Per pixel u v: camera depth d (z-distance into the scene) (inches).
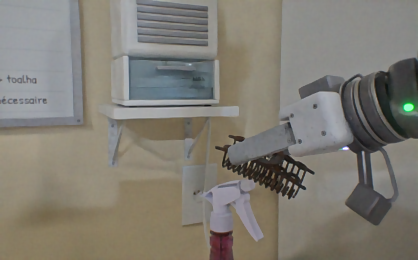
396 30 21.32
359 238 24.26
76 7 24.92
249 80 31.15
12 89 23.93
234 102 30.73
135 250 28.30
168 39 21.81
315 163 27.79
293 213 30.50
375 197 12.29
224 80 30.22
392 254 22.09
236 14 30.22
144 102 21.59
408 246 21.13
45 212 25.64
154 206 28.63
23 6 23.87
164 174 28.75
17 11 23.76
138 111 20.84
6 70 23.74
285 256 31.78
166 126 28.53
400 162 21.30
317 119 12.51
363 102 12.39
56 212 25.90
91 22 25.88
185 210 29.38
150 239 28.70
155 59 23.43
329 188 26.53
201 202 29.88
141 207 28.22
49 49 24.58
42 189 25.45
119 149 27.24
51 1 24.45
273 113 32.34
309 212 28.64
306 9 28.29
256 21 31.00
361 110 12.46
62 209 26.04
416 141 20.39
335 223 26.15
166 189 28.91
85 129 26.21
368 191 12.51
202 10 22.49
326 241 27.07
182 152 29.21
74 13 24.90
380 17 22.27
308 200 28.69
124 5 20.90
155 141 28.27
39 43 24.33
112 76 24.83
